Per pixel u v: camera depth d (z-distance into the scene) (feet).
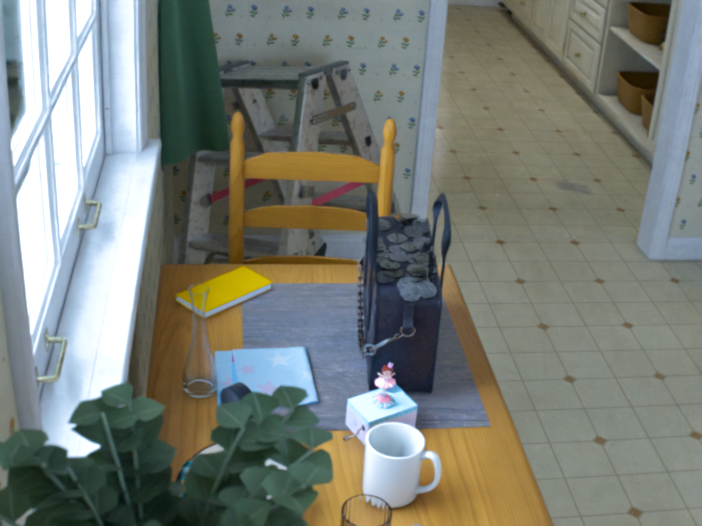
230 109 10.331
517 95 17.842
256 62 10.750
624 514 8.196
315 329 5.998
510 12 23.290
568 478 8.597
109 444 1.654
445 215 5.337
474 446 5.094
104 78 6.355
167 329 5.904
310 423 1.756
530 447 8.966
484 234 12.766
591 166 15.058
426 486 4.646
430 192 13.820
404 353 5.307
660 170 12.042
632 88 15.914
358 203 10.542
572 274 11.949
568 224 13.183
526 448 8.951
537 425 9.265
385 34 10.748
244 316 6.080
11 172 2.425
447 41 20.721
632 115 16.105
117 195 6.059
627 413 9.492
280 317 6.095
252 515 1.453
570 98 17.913
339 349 5.821
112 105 6.485
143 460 1.705
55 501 1.491
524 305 11.231
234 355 5.666
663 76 14.129
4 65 2.313
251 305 6.199
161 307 6.119
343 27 10.664
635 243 12.801
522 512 4.660
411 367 5.341
